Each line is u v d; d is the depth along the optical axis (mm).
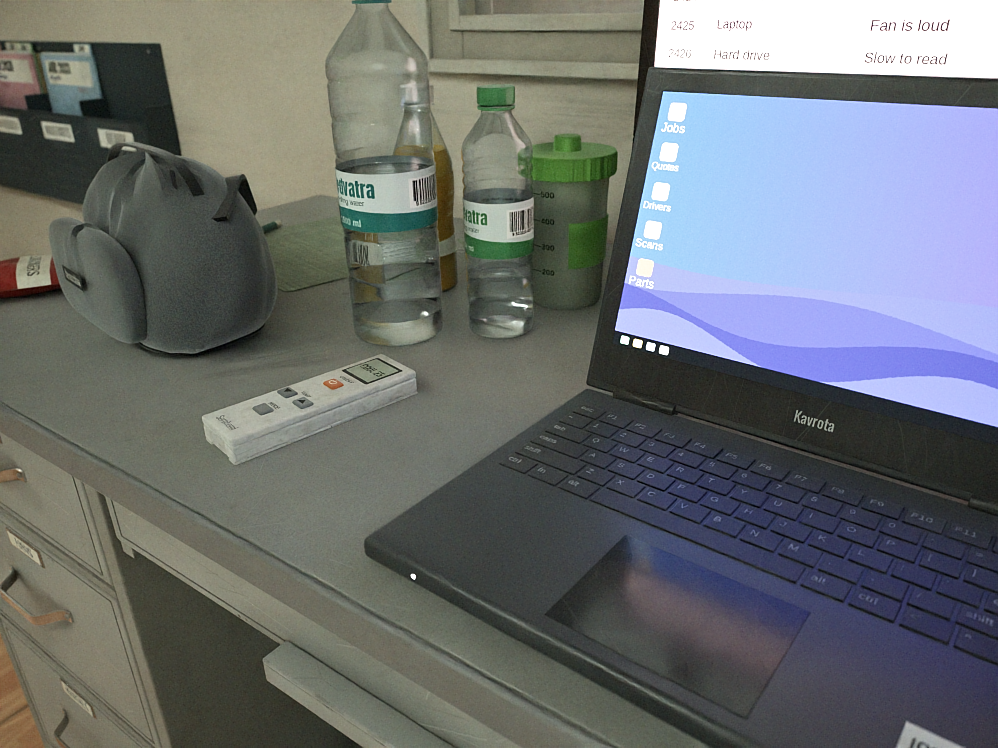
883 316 483
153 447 579
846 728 325
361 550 464
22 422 624
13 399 656
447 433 587
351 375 633
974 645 362
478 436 582
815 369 509
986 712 330
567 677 374
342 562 455
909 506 462
